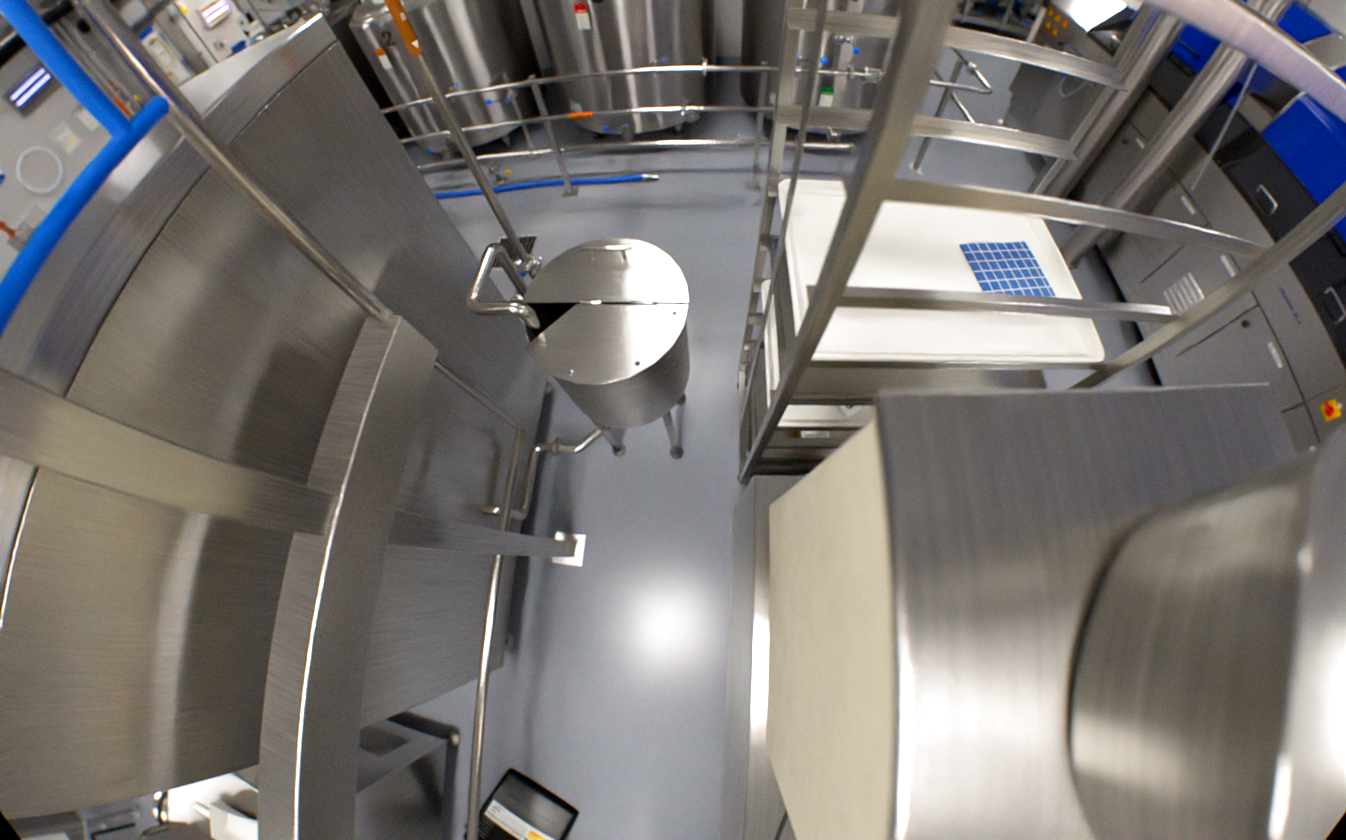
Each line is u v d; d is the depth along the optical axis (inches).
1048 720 5.52
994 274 26.73
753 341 54.92
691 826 39.14
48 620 5.81
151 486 8.85
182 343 14.18
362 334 22.97
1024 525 7.64
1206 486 7.09
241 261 17.48
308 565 16.34
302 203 21.39
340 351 25.69
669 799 41.30
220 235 15.96
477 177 33.52
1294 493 2.99
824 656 12.04
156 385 12.75
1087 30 63.08
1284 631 2.06
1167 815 2.29
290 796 10.51
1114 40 57.98
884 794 6.11
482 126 77.43
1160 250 55.98
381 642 26.67
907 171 94.57
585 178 99.21
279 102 18.16
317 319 23.50
